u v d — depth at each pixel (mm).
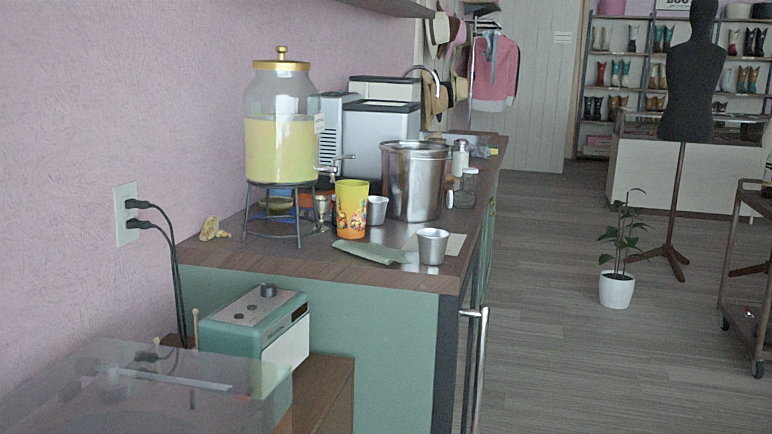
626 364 2968
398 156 1647
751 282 4148
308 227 1602
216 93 1551
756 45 8092
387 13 3043
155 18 1277
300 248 1433
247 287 1401
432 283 1306
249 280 1396
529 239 4920
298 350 1264
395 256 1395
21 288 995
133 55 1218
